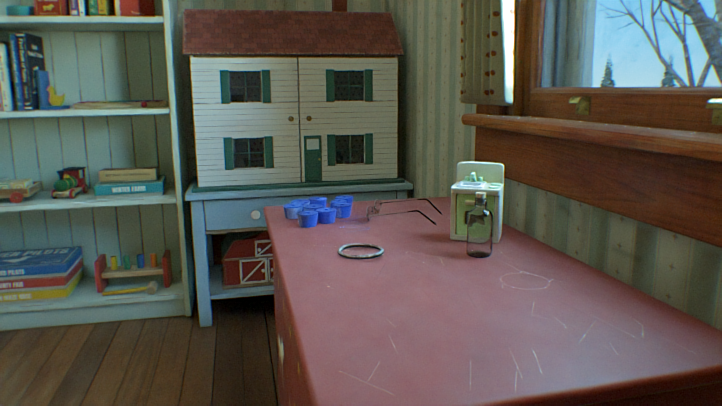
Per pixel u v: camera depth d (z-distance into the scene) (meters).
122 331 1.799
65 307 1.824
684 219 0.730
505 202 1.274
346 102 1.835
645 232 0.831
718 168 0.672
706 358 0.523
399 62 2.030
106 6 1.726
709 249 0.715
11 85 1.738
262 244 1.896
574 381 0.487
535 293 0.700
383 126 1.879
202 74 1.718
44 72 1.800
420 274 0.778
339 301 0.681
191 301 1.960
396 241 0.948
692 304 0.747
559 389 0.475
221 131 1.764
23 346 1.690
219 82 1.733
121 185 1.823
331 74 1.803
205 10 1.817
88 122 1.977
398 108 2.074
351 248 0.909
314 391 0.478
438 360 0.530
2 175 1.946
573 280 0.745
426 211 1.179
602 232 0.933
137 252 2.103
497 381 0.490
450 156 1.591
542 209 1.118
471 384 0.485
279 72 1.768
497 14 1.120
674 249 0.775
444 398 0.464
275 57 1.799
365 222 1.085
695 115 0.769
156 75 1.998
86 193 1.929
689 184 0.719
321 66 1.794
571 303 0.666
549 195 1.090
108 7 1.754
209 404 1.375
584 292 0.701
